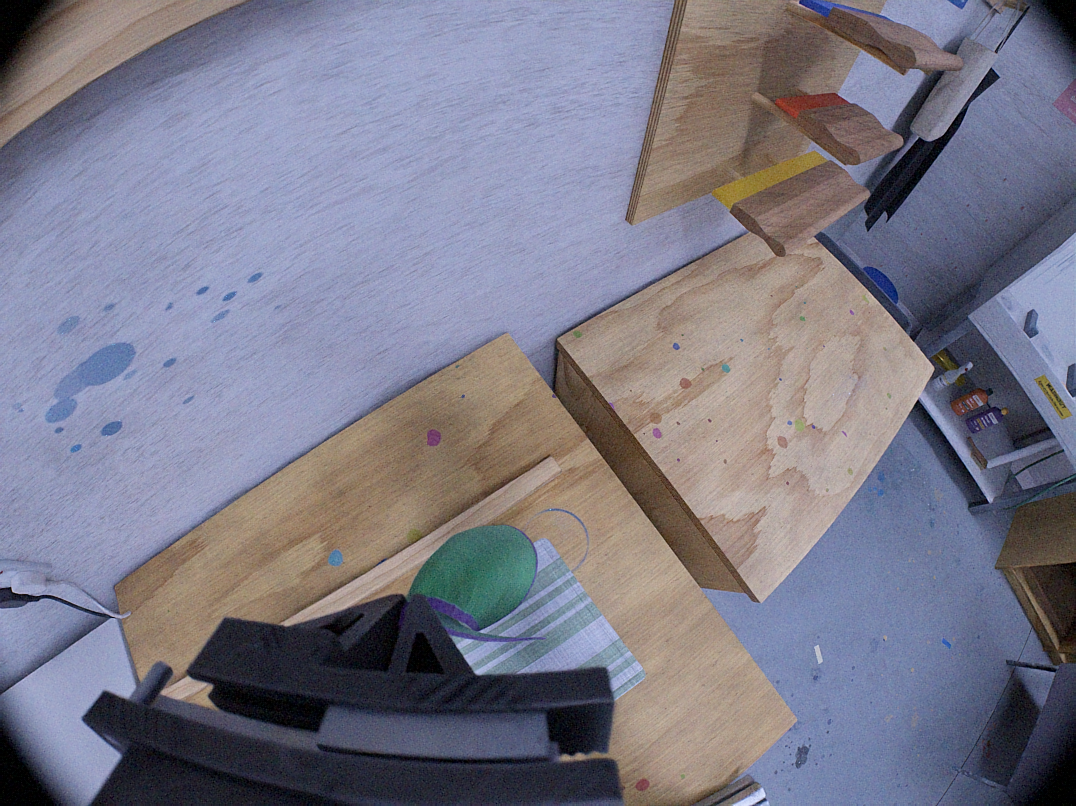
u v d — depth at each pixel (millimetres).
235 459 442
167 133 155
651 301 773
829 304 799
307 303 346
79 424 235
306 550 462
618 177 473
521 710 54
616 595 456
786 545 581
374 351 472
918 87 758
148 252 199
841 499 612
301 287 327
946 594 1223
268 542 462
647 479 711
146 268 206
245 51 150
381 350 480
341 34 178
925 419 1596
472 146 319
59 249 147
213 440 388
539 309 641
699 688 404
